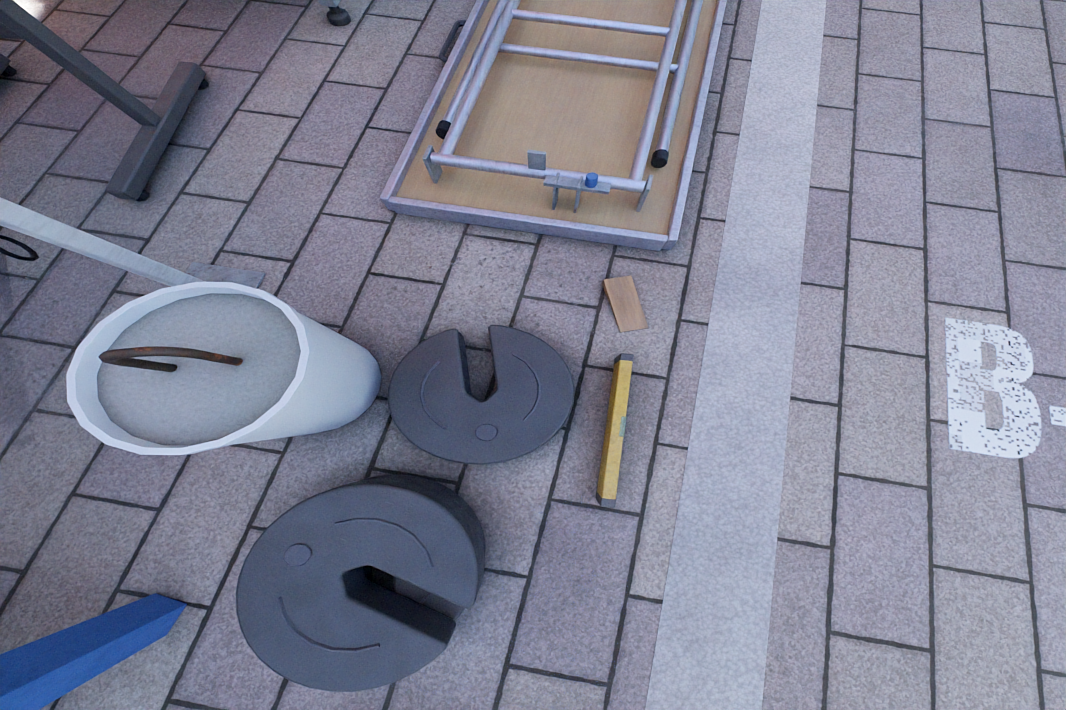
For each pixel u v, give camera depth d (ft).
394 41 2.161
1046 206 1.854
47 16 2.205
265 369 1.041
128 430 0.991
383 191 1.733
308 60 2.114
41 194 1.843
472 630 1.321
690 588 1.361
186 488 1.453
